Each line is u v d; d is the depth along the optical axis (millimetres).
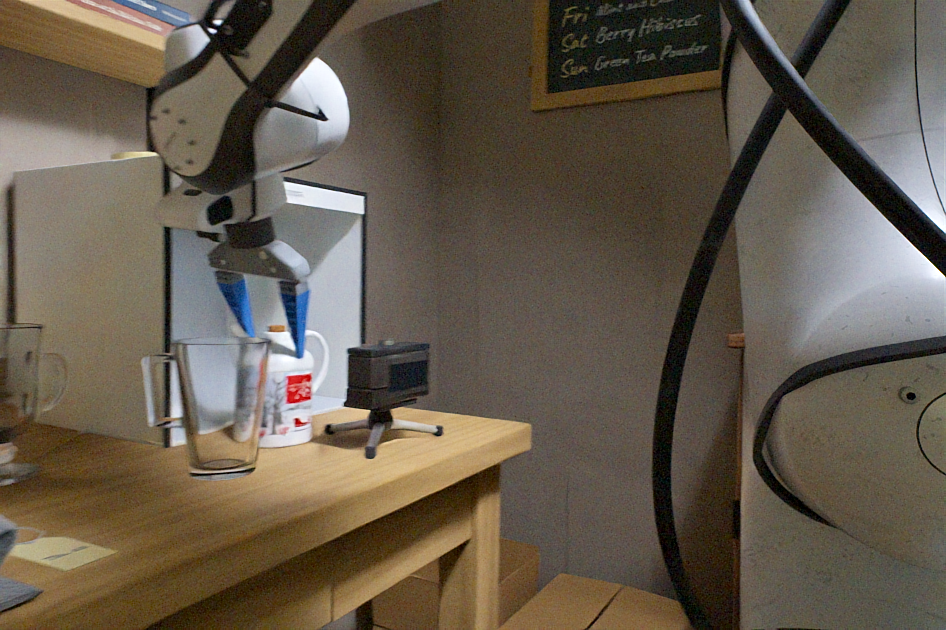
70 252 844
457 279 1790
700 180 1478
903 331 206
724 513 1472
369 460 722
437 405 1832
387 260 1627
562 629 1317
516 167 1696
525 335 1696
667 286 1519
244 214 680
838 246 242
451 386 1809
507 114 1704
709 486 1486
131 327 789
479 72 1741
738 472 1064
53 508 561
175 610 459
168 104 535
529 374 1694
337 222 1068
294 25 477
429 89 1753
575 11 1596
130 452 743
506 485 1734
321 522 577
